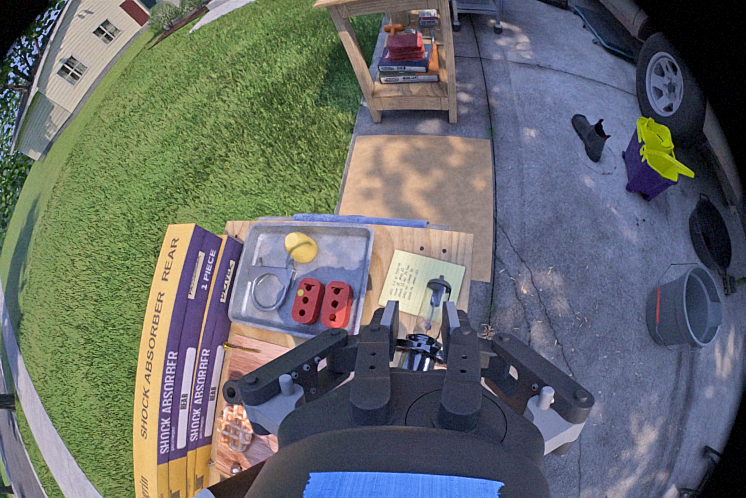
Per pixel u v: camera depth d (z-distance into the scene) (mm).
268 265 567
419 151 1264
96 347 1851
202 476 497
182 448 443
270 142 1540
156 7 3327
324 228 517
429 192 1205
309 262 538
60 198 3423
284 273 530
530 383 90
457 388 78
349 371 136
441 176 1203
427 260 469
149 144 2235
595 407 788
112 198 2293
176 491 413
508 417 72
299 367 111
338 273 515
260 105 1660
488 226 1092
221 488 320
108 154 2791
